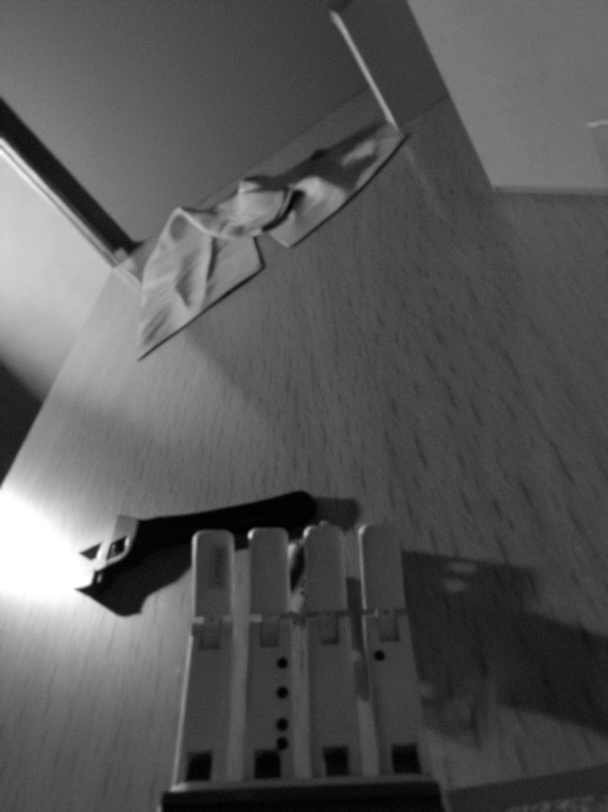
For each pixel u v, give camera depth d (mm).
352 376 402
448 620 249
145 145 883
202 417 486
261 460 400
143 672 334
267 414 432
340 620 202
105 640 372
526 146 384
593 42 295
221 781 160
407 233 487
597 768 192
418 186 532
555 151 369
